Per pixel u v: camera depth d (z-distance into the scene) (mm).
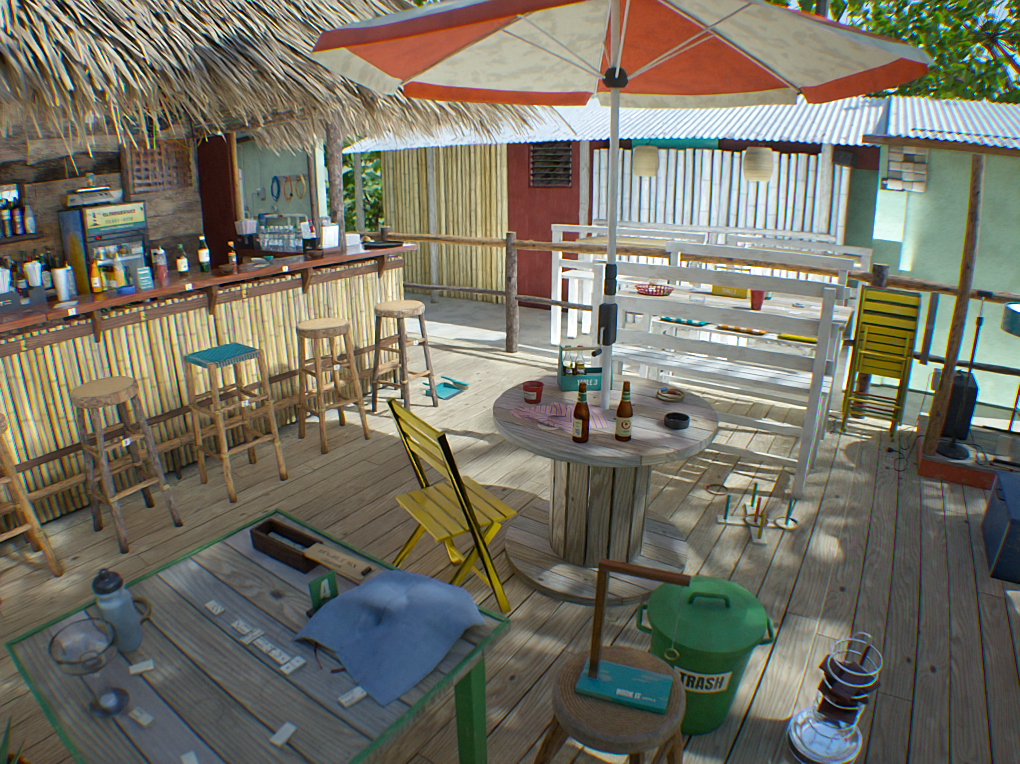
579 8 2271
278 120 4569
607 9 2294
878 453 3685
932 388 3197
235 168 5172
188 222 5511
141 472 3025
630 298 3492
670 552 2701
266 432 4171
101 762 880
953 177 4123
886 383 4895
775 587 2475
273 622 1292
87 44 1903
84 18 1948
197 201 5545
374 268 4651
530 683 2034
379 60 2193
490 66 2673
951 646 1983
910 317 3807
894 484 3270
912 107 5010
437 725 1855
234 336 3758
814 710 1766
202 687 1088
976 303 4270
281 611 1329
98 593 1100
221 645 1209
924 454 3321
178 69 2258
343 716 1046
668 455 2172
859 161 5349
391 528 3015
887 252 4574
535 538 2845
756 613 1716
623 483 2476
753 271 5580
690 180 6268
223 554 1537
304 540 1539
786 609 2336
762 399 4692
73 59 1750
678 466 3619
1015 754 1484
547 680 2045
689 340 3362
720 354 3282
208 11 2487
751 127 5494
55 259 4270
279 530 1590
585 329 6607
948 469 3236
